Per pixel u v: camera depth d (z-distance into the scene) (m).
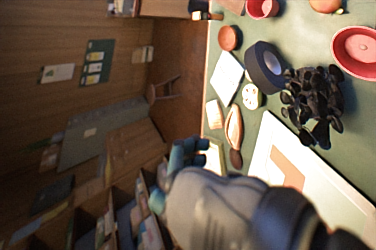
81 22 2.934
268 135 0.475
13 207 1.835
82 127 2.469
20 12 2.426
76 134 2.413
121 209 1.843
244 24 0.639
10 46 2.328
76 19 2.887
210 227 0.092
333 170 0.347
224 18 0.743
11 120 2.272
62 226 1.513
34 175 2.212
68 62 2.756
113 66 3.229
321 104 0.289
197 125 1.908
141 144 2.306
